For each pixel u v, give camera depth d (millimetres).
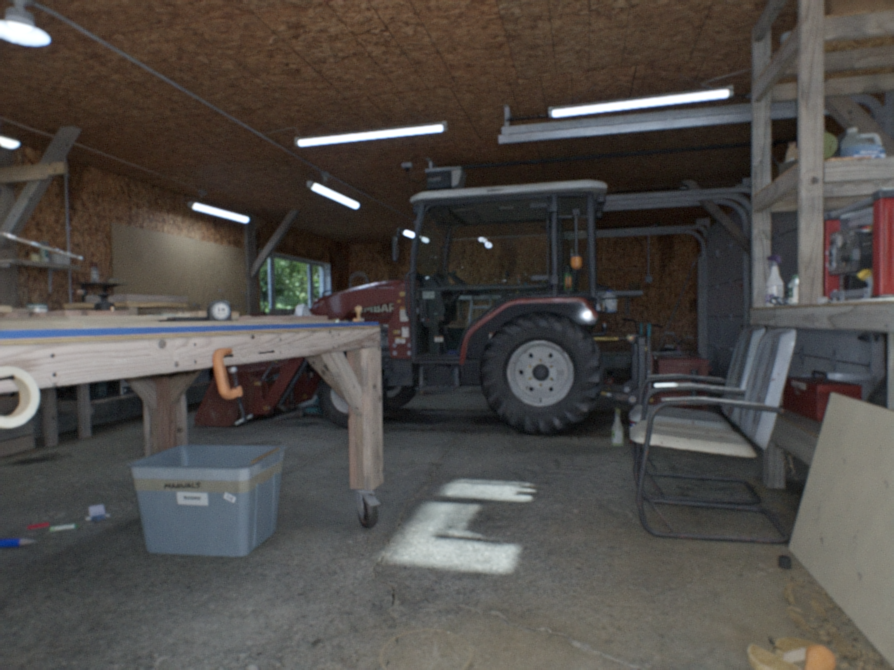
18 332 1155
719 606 1931
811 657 1557
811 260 2562
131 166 5879
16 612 1979
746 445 2508
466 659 1657
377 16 3068
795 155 3013
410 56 3541
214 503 2391
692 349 10659
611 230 9773
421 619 1883
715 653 1664
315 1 2912
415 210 5172
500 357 4788
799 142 2569
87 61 3527
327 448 4447
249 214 8483
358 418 2683
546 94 4181
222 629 1844
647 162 6089
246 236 8436
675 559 2309
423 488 3353
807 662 1552
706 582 2106
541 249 11225
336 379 2499
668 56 3607
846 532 1968
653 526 2675
